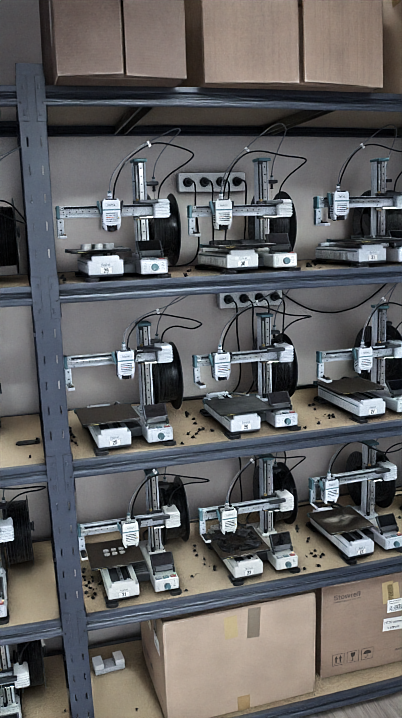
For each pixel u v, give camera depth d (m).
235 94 1.859
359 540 2.320
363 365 2.302
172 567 2.195
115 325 2.546
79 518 2.652
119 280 1.909
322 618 2.412
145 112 1.960
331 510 2.536
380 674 2.470
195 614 2.193
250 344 2.711
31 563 2.382
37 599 2.142
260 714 2.287
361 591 2.432
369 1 1.827
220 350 2.167
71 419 2.370
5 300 1.793
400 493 2.884
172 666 2.201
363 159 2.694
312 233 2.694
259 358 2.258
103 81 1.704
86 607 2.089
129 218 2.484
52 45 1.699
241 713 2.298
